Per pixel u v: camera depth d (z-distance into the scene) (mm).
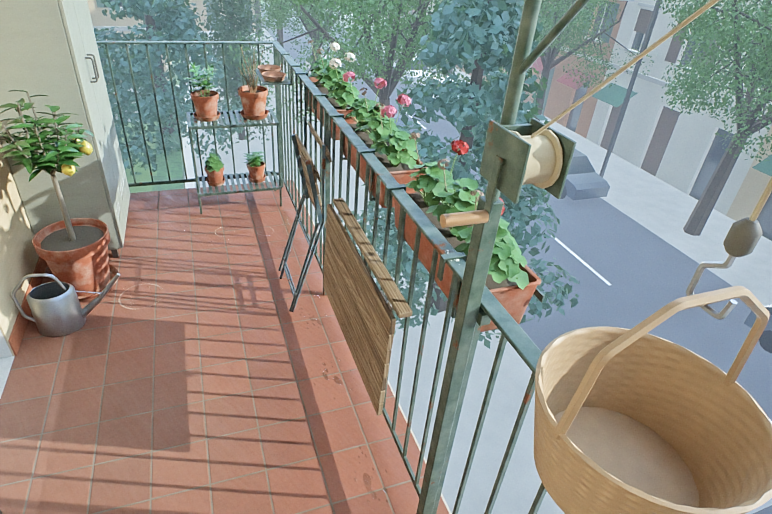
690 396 737
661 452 753
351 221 1954
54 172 2297
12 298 2248
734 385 685
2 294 2189
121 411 2025
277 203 3617
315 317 2602
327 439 1990
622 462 733
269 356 2345
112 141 3005
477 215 850
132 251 2979
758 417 644
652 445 762
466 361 1171
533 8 757
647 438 773
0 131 2362
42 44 2235
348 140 1941
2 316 2159
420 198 1636
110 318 2480
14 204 2467
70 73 2333
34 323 2409
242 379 2216
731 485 641
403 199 1478
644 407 788
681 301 530
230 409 2076
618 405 806
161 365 2248
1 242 2253
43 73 2296
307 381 2234
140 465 1834
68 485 1748
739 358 663
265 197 3681
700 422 723
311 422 2052
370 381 1776
